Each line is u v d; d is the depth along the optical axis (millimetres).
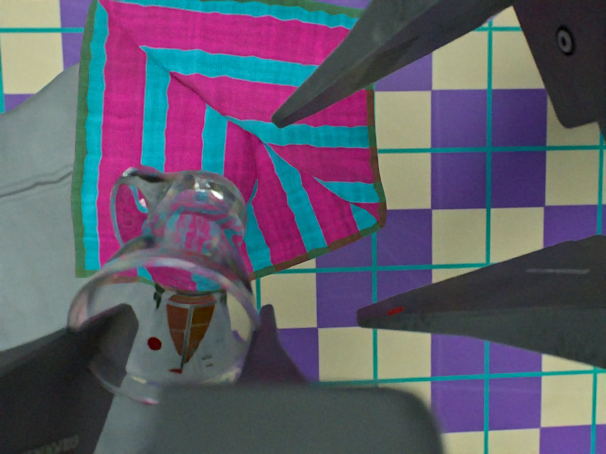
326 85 124
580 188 276
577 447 288
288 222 266
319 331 273
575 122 135
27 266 250
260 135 241
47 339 110
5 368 92
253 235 265
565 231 277
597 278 107
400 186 269
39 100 237
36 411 101
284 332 272
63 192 241
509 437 285
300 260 268
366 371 277
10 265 249
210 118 251
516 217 275
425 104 267
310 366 274
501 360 281
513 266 140
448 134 269
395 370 278
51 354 106
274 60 243
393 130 267
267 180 250
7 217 240
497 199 273
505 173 272
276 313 271
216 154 253
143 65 246
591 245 133
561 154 273
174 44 237
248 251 264
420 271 274
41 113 235
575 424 287
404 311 134
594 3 105
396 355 277
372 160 262
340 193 256
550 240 277
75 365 116
